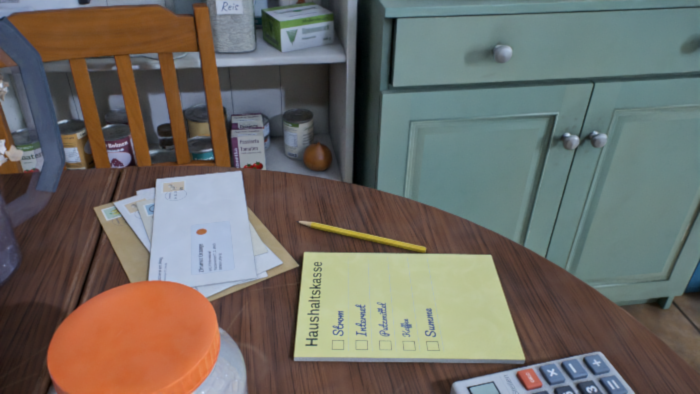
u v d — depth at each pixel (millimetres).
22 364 513
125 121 1391
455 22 1043
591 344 545
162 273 605
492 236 680
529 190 1300
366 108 1268
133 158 1372
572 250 1428
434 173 1225
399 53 1058
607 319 572
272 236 668
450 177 1238
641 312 1635
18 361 515
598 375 491
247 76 1465
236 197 725
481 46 1077
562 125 1208
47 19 964
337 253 638
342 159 1363
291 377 505
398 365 518
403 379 506
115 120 1398
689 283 1682
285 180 773
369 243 664
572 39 1100
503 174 1257
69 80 1400
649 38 1126
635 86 1183
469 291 592
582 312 579
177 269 610
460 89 1126
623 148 1270
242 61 1162
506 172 1255
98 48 1009
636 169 1310
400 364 519
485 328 550
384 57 1080
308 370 512
